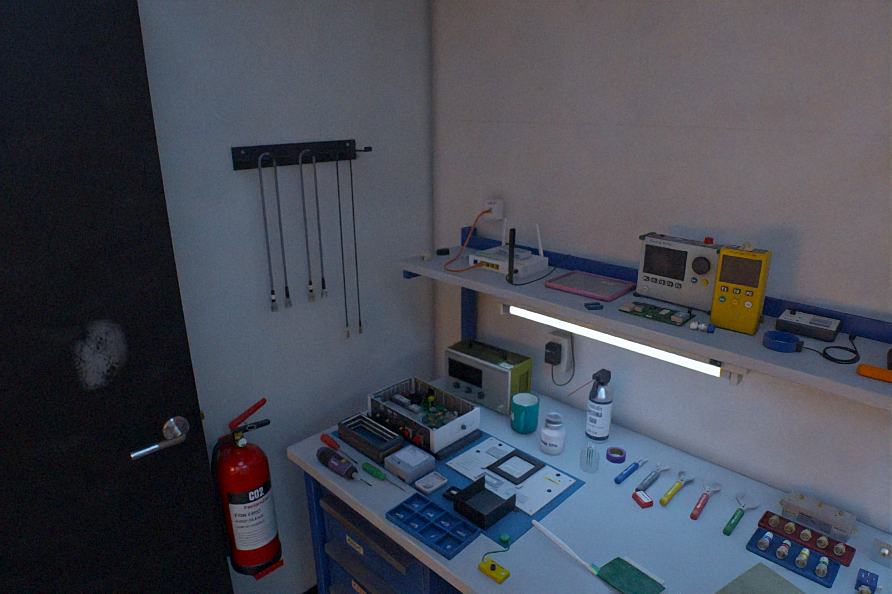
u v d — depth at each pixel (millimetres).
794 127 1191
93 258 1183
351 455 1557
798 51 1151
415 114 1890
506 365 1718
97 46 1095
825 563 1129
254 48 1458
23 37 1013
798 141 1192
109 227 1190
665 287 1330
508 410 1727
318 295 1778
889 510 1223
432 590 1340
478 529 1258
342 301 1850
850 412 1239
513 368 1701
